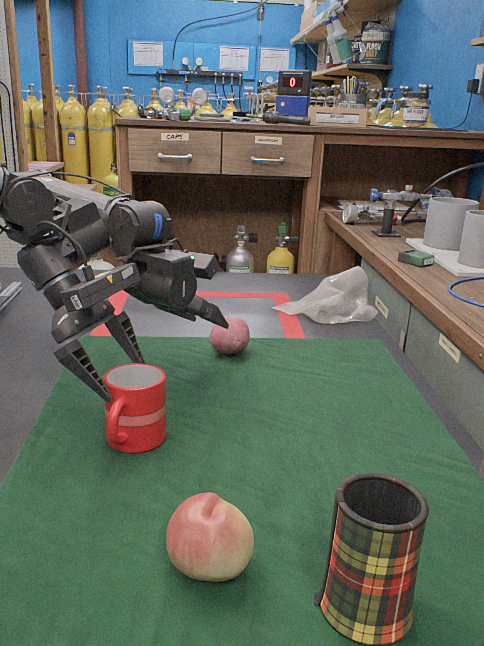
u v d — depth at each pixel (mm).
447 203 1541
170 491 690
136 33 5580
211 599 542
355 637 501
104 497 675
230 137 2048
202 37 5630
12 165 3968
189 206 2527
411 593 502
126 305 1316
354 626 501
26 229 695
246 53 5686
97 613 522
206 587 555
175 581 560
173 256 791
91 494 679
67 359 709
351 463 759
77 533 617
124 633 503
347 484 517
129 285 757
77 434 799
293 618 525
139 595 543
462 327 1044
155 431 763
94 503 664
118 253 829
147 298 818
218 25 5602
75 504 661
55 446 769
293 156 2085
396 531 462
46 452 755
